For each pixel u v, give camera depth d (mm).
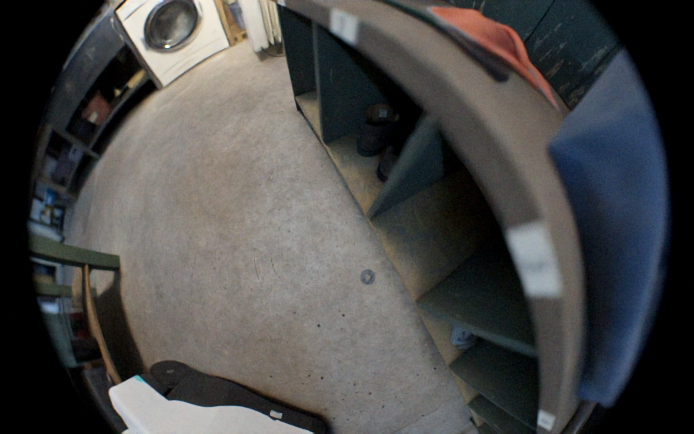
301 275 489
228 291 455
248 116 611
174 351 360
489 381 226
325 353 436
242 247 493
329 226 528
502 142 71
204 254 474
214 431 139
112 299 332
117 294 351
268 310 455
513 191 77
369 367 432
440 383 418
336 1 114
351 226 532
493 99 79
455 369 338
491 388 204
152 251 446
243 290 462
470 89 78
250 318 443
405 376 426
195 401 197
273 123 606
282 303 464
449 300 313
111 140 555
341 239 521
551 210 63
